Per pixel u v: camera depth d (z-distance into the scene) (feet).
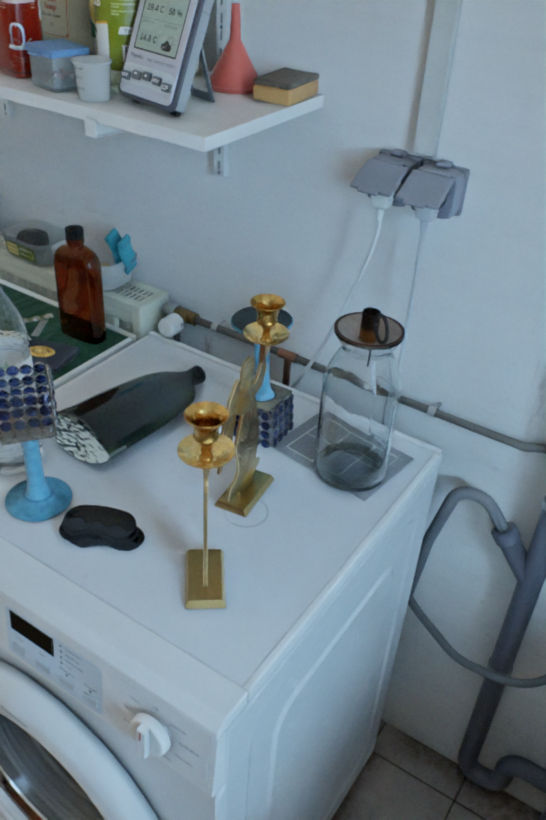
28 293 5.210
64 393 4.304
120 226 5.018
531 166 3.413
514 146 3.414
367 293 4.198
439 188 3.452
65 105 3.448
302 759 3.891
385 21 3.476
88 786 3.278
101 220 5.092
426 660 5.291
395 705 5.709
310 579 3.286
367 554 3.518
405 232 3.904
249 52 3.927
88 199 5.069
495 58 3.290
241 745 2.983
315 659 3.471
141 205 4.830
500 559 4.527
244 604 3.159
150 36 3.290
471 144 3.516
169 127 3.194
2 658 3.548
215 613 3.114
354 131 3.807
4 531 3.424
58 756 3.308
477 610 4.814
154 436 4.030
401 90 3.581
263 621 3.094
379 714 5.268
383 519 3.603
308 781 4.187
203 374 4.383
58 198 5.226
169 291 5.041
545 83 3.226
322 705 3.833
